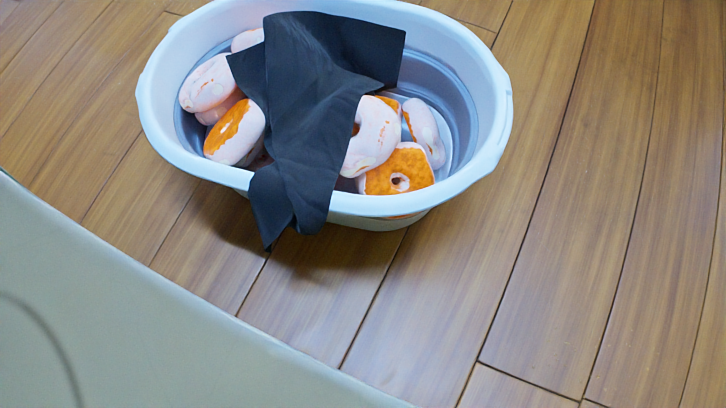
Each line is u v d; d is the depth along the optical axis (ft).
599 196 2.179
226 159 1.740
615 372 1.848
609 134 2.317
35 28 2.819
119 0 2.855
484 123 1.774
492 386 1.858
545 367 1.876
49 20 2.839
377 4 1.883
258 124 1.726
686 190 2.180
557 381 1.849
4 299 0.351
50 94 2.549
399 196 1.527
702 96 2.425
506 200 2.183
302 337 1.960
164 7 2.785
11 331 0.340
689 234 2.084
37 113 2.495
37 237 0.375
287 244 2.125
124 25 2.744
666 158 2.257
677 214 2.129
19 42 2.775
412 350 1.928
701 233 2.083
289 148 1.667
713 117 2.364
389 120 1.643
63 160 2.346
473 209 2.169
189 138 1.974
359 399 0.321
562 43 2.569
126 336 0.340
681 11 2.723
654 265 2.030
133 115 2.441
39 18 2.861
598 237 2.096
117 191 2.258
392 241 2.119
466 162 1.789
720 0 2.797
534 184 2.212
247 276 2.070
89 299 0.352
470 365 1.895
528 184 2.212
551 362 1.883
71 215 2.211
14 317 0.345
